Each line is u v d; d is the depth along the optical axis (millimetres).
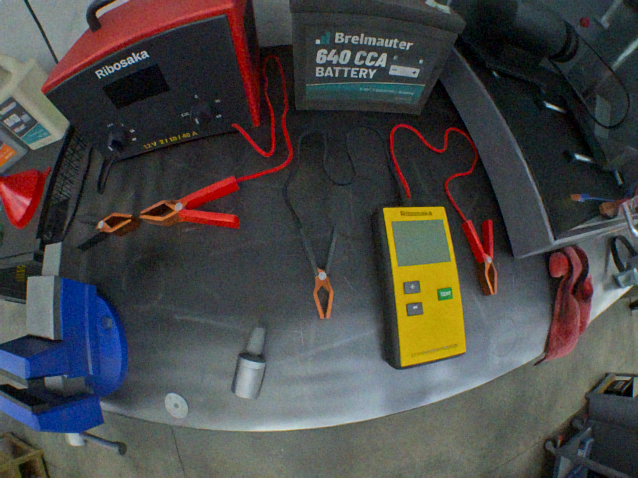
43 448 666
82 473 686
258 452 935
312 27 244
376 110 397
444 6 206
